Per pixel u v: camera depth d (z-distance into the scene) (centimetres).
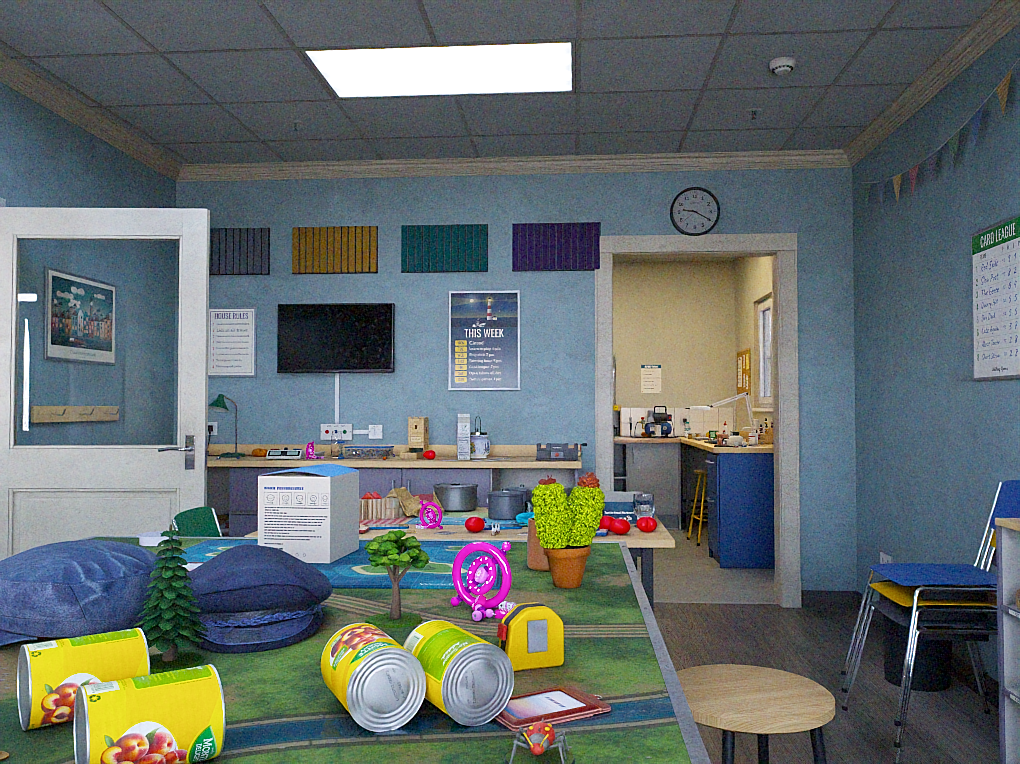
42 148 407.0
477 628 113.0
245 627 105.4
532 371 523.4
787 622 470.4
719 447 637.1
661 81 400.4
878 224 468.5
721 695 157.1
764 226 515.5
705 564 645.4
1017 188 321.7
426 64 381.4
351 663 77.5
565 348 522.3
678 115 446.8
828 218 512.8
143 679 68.3
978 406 353.2
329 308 526.8
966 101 363.2
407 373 529.2
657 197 520.8
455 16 333.9
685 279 890.0
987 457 345.6
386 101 426.4
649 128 467.6
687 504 814.2
